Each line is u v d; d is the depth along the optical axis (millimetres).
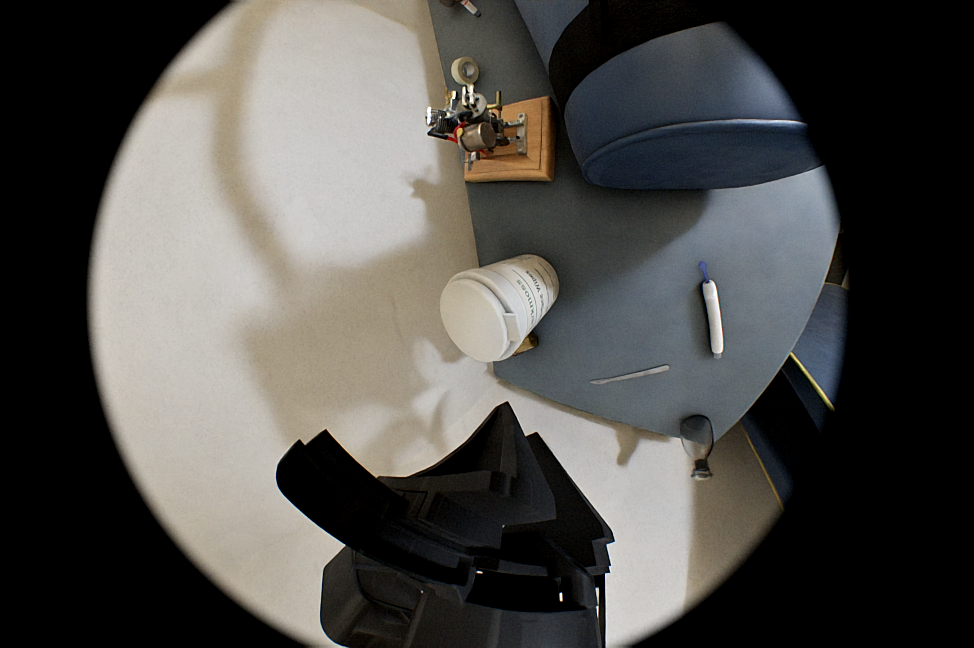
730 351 77
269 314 149
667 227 122
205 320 75
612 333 220
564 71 52
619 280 192
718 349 86
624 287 190
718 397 86
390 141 230
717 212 66
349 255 230
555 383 333
